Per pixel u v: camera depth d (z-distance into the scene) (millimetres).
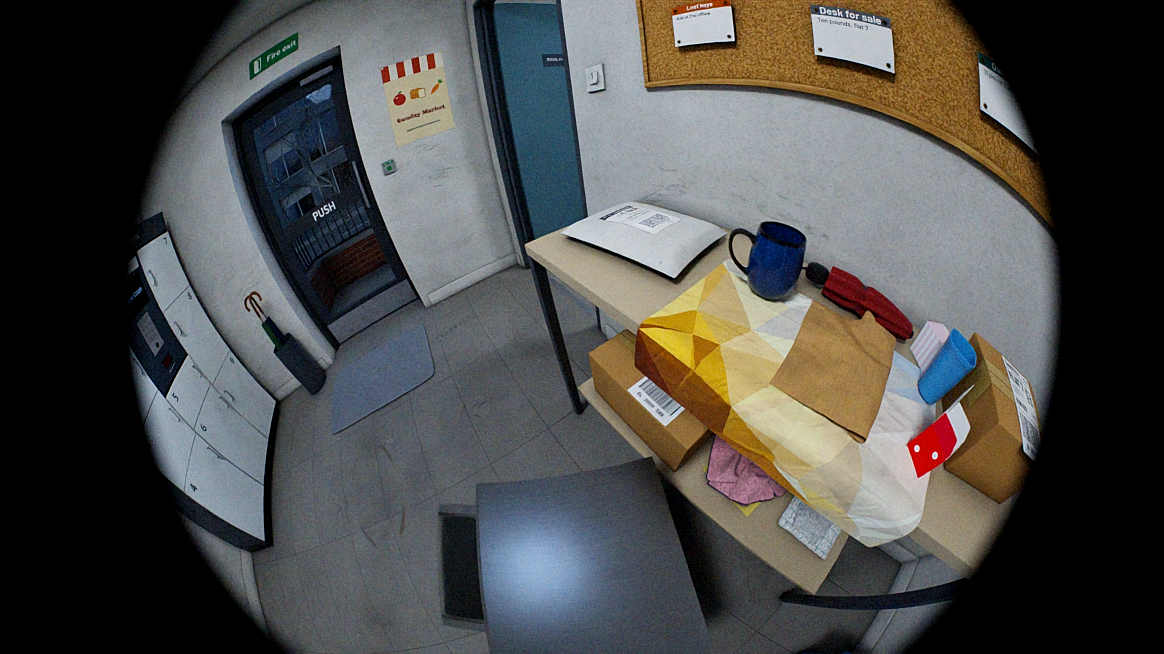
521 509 499
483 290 1945
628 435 808
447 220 1681
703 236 479
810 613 238
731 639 280
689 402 329
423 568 526
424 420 1088
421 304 1903
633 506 492
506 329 1574
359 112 916
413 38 846
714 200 579
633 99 594
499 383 1260
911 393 176
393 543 578
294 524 421
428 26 848
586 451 959
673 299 400
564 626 265
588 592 335
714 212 597
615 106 654
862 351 231
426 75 1063
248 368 801
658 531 436
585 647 220
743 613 353
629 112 631
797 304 354
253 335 824
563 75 1412
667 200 700
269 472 568
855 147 257
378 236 1536
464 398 1195
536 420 1087
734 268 448
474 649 286
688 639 209
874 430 170
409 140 1237
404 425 1058
